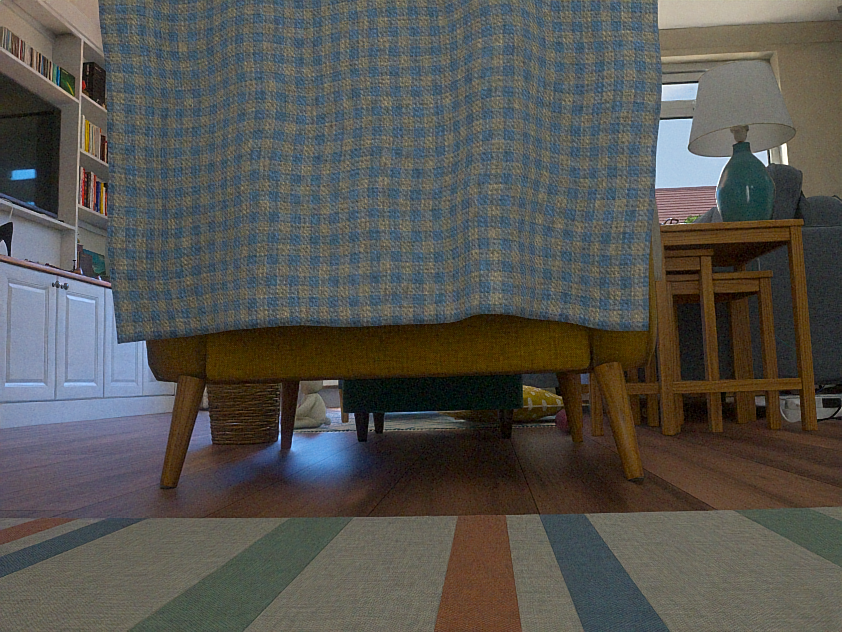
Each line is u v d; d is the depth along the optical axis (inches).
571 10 39.70
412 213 39.13
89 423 128.65
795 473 39.43
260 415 73.40
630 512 30.21
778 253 86.31
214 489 40.94
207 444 73.99
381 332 42.18
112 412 152.71
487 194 37.34
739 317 80.00
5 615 17.87
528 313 38.50
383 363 41.99
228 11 41.04
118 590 20.10
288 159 39.86
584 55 39.34
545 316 39.44
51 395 131.19
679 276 71.54
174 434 42.16
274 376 42.70
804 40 183.88
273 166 39.54
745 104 69.43
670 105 191.59
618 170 37.77
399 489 39.08
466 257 37.84
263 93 39.91
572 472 43.71
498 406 69.46
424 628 16.43
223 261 40.34
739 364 79.51
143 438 85.45
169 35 41.78
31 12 157.13
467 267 37.68
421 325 42.00
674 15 177.13
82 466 54.99
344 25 40.34
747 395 81.97
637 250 37.43
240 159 39.77
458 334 41.74
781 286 85.86
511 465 48.37
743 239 68.73
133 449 69.88
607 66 38.52
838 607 16.56
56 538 27.42
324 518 30.54
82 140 167.81
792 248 67.99
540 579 20.17
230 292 39.78
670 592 18.44
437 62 40.11
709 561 21.32
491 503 33.70
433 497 36.01
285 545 25.51
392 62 39.74
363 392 70.84
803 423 66.85
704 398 160.79
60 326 135.02
